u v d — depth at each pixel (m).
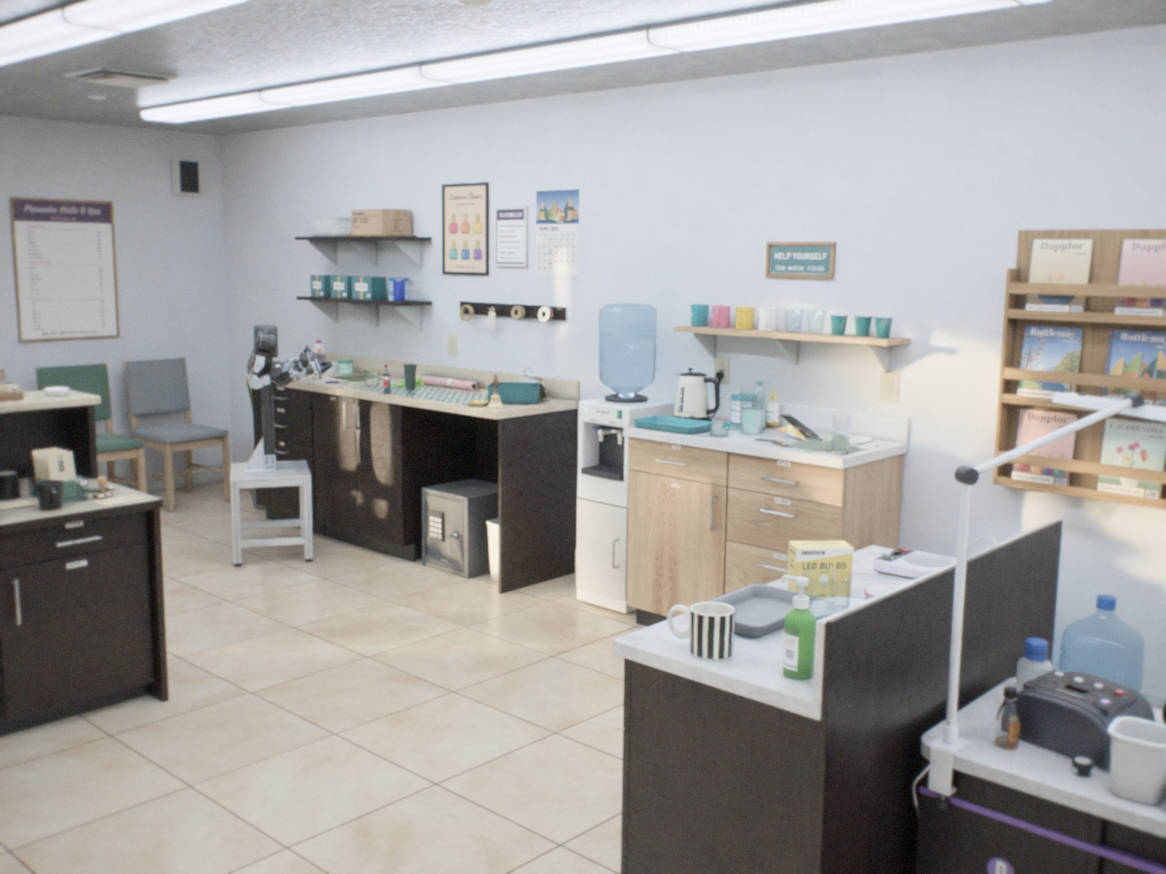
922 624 2.119
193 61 4.752
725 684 2.026
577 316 5.727
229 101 5.742
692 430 4.714
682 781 2.132
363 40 4.237
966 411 4.395
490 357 6.195
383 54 4.533
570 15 3.752
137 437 7.358
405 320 6.657
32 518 3.732
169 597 5.420
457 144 6.196
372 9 3.692
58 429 4.458
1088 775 1.949
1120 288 3.879
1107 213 3.972
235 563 5.945
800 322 4.854
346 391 6.141
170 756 3.722
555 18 3.802
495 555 5.708
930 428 4.503
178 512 7.173
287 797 3.451
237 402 8.020
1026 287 4.095
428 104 6.054
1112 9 3.573
